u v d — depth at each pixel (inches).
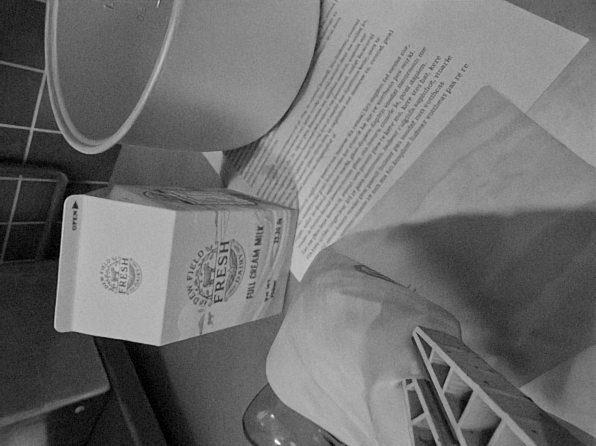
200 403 14.92
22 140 16.72
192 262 9.36
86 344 17.14
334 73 10.98
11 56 14.61
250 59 9.49
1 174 17.11
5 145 16.46
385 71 9.93
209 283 9.85
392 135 9.77
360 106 10.40
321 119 11.26
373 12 10.18
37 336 16.40
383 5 9.99
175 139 10.64
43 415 14.56
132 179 18.85
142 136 10.06
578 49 7.28
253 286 10.98
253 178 13.12
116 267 8.97
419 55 9.33
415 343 4.63
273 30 9.57
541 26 7.68
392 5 9.83
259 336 12.82
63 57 12.83
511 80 8.01
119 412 15.98
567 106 7.39
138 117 8.61
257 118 11.04
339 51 10.88
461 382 3.92
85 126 11.79
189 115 9.74
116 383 16.46
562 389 7.36
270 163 12.60
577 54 7.30
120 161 19.74
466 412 3.56
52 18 12.80
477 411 3.56
